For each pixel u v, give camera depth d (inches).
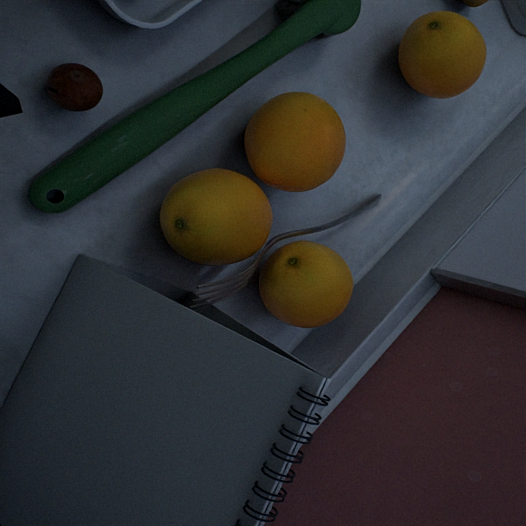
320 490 15.13
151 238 15.28
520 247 17.27
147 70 14.35
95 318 13.00
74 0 13.11
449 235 19.11
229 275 16.85
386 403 16.20
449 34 16.77
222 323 13.43
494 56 21.39
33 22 12.74
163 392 11.02
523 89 22.72
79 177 13.38
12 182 13.14
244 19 15.53
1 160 12.93
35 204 13.14
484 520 12.60
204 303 14.26
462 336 16.68
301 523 14.67
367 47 18.02
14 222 13.33
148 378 11.38
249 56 14.40
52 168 13.25
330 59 17.34
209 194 13.72
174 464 10.27
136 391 11.45
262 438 9.41
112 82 13.93
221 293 14.33
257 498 9.08
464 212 19.64
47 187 13.10
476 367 15.66
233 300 17.10
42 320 14.12
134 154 13.89
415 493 13.82
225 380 10.26
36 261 13.77
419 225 20.29
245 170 16.46
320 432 16.55
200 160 15.62
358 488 14.64
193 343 11.01
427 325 17.65
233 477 9.47
